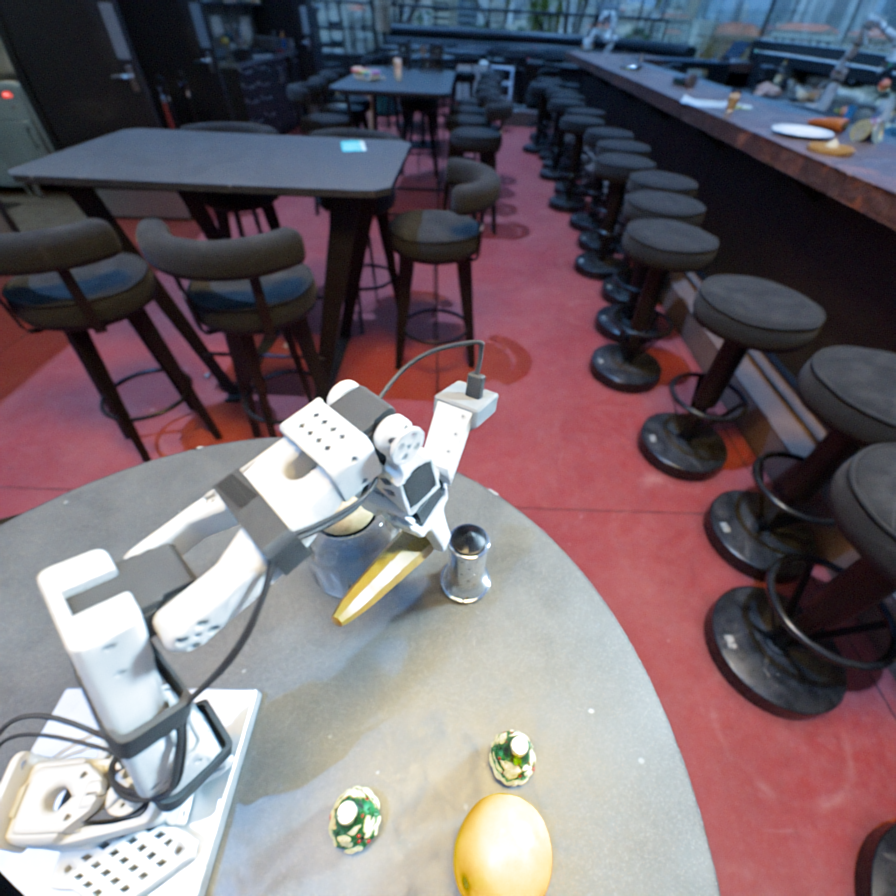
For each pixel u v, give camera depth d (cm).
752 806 113.5
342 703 38.7
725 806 113.3
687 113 278.0
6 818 25.8
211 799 32.4
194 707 29.5
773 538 164.9
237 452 59.5
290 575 47.1
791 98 465.7
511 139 695.3
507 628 44.1
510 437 208.7
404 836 32.6
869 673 138.4
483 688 40.0
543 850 28.4
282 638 42.4
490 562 49.3
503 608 45.5
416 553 35.2
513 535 51.9
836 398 115.4
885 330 170.9
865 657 141.8
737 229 266.2
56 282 139.5
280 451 24.8
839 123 216.1
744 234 259.3
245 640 21.0
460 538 41.1
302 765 35.4
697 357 260.3
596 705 39.3
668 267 186.8
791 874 104.4
